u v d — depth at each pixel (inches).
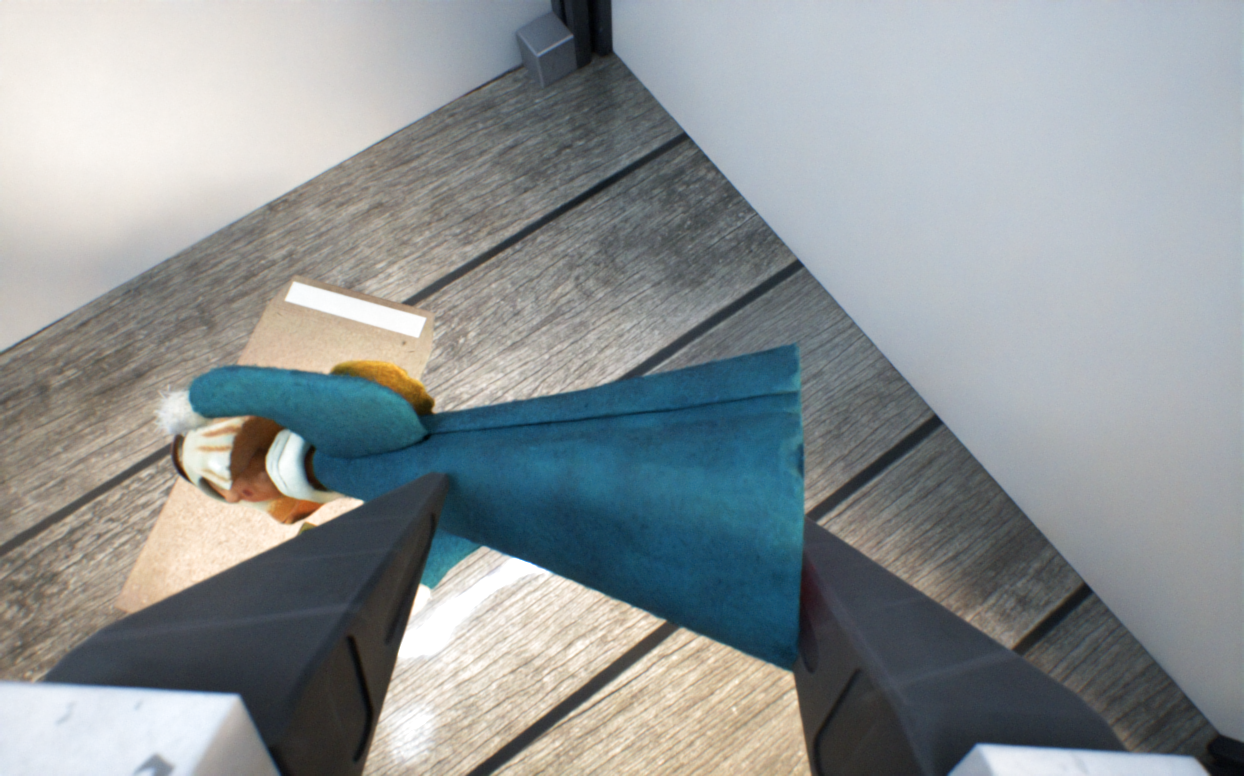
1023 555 15.08
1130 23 7.42
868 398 16.32
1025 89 9.01
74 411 16.43
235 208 17.73
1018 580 14.90
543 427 4.46
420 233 17.96
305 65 15.43
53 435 16.24
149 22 12.62
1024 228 10.43
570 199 18.25
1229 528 10.44
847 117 12.51
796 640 3.45
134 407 16.45
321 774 2.49
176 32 13.07
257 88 15.17
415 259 17.70
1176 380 9.67
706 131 17.79
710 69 15.74
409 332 16.99
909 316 14.65
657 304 17.20
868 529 15.30
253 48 14.32
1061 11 7.99
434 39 17.08
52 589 15.07
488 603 14.87
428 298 17.33
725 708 14.13
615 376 16.57
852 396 16.34
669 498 3.46
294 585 2.81
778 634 3.46
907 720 2.42
